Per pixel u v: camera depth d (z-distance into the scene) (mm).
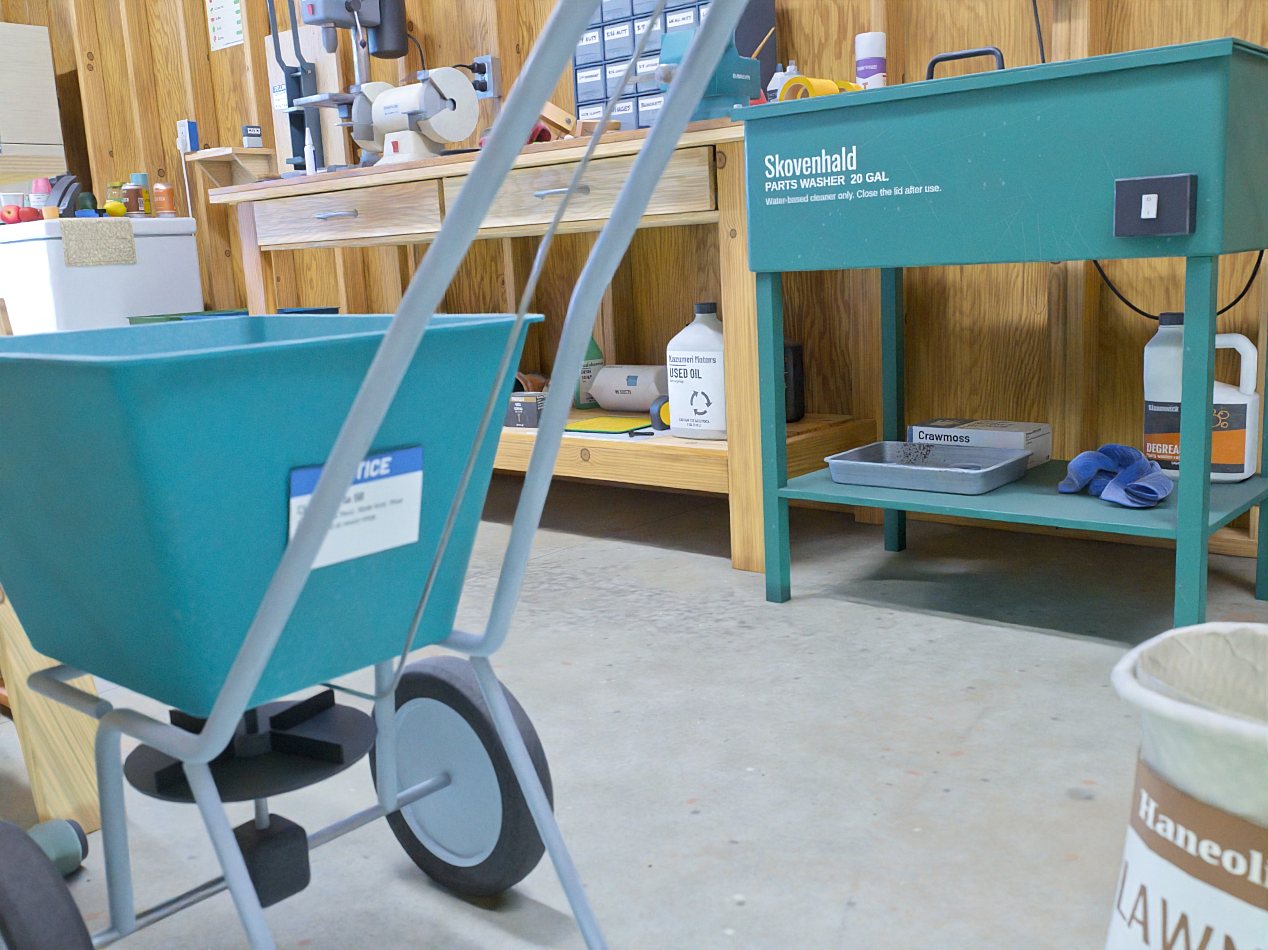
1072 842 1311
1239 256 2371
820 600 2248
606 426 2818
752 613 2191
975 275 2729
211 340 1232
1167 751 786
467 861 1245
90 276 4081
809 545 2661
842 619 2129
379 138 3088
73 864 1343
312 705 1138
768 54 2829
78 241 4035
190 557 821
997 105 1801
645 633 2109
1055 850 1296
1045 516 1880
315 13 3325
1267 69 1739
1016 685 1774
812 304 3018
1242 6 2292
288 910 1259
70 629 977
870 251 1979
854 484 2192
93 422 797
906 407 2890
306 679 931
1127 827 1339
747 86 2340
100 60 5030
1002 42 2598
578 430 2787
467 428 979
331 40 3366
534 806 1040
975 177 1843
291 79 3996
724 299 2395
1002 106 1797
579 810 1451
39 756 1433
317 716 1140
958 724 1645
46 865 887
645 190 762
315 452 871
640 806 1453
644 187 760
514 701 1205
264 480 845
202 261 4801
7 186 4854
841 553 2578
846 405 3006
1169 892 786
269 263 3431
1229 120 1625
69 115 5290
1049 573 2345
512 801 1174
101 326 4123
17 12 5434
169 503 798
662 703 1779
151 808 1519
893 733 1627
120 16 4878
